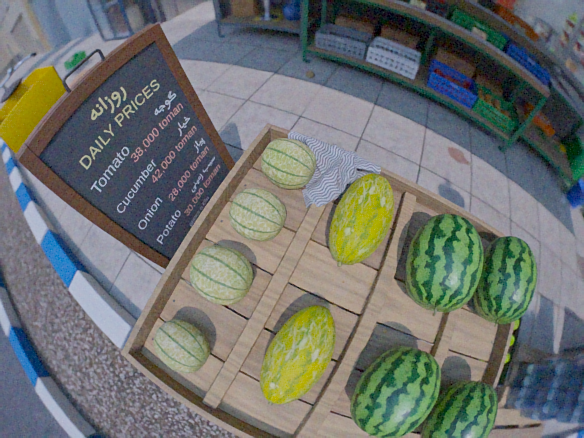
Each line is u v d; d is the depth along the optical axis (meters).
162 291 0.570
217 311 0.596
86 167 0.467
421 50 1.764
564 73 0.763
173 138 0.705
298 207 0.716
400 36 1.528
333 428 0.451
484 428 0.245
